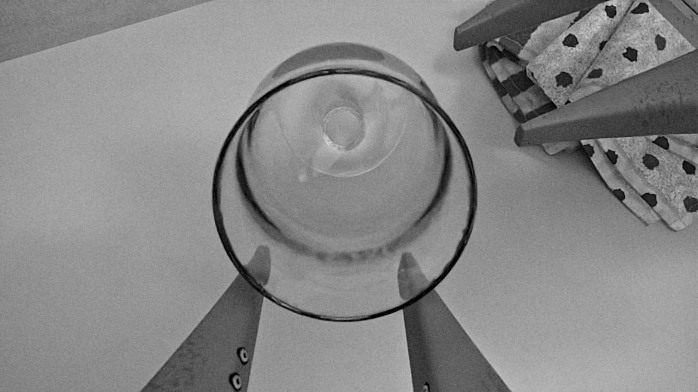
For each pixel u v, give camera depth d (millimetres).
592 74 404
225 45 507
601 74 398
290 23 534
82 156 417
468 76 503
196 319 344
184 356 114
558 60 429
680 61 188
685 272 389
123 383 317
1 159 410
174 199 398
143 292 353
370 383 327
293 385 323
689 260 395
